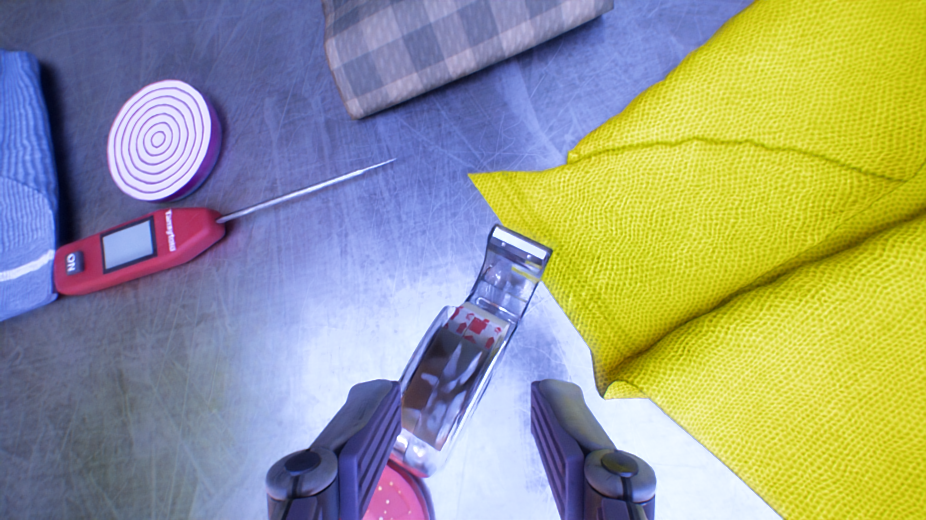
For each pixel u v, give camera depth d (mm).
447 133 203
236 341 213
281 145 223
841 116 159
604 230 176
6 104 259
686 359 149
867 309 143
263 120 228
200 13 248
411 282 197
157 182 228
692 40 183
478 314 140
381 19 187
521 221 186
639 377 148
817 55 159
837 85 159
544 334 180
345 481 70
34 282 243
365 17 190
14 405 240
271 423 203
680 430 164
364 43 190
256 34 237
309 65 226
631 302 170
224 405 210
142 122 236
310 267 209
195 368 217
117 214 242
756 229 163
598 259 175
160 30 253
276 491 60
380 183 207
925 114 150
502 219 188
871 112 157
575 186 181
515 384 180
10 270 248
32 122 251
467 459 180
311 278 209
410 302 195
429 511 181
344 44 192
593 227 177
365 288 201
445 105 205
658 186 171
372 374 195
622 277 172
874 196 150
